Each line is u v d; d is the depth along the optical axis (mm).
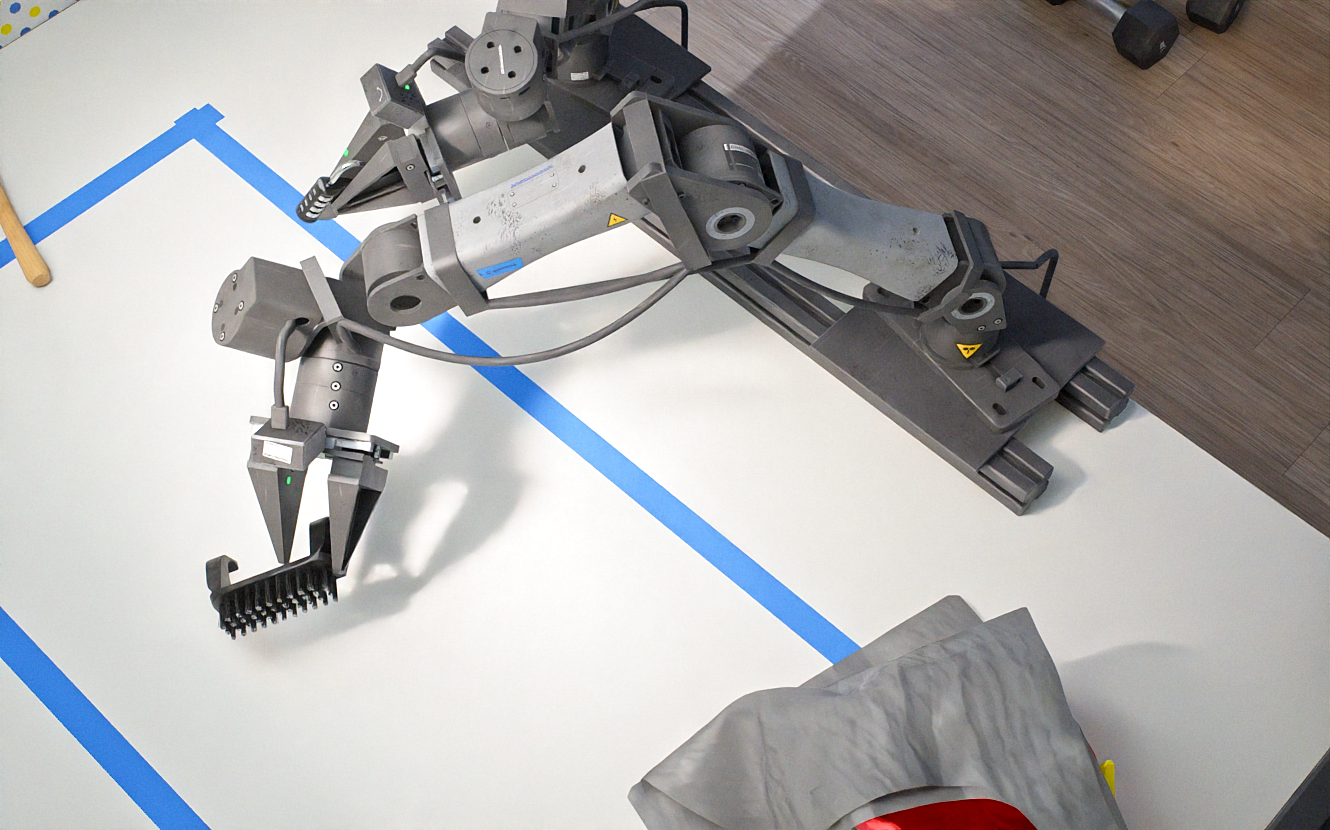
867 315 1572
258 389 1580
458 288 1294
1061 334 1562
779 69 2897
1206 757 1393
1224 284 2659
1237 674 1432
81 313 1625
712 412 1569
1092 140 2816
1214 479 1534
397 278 1283
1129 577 1481
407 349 1314
